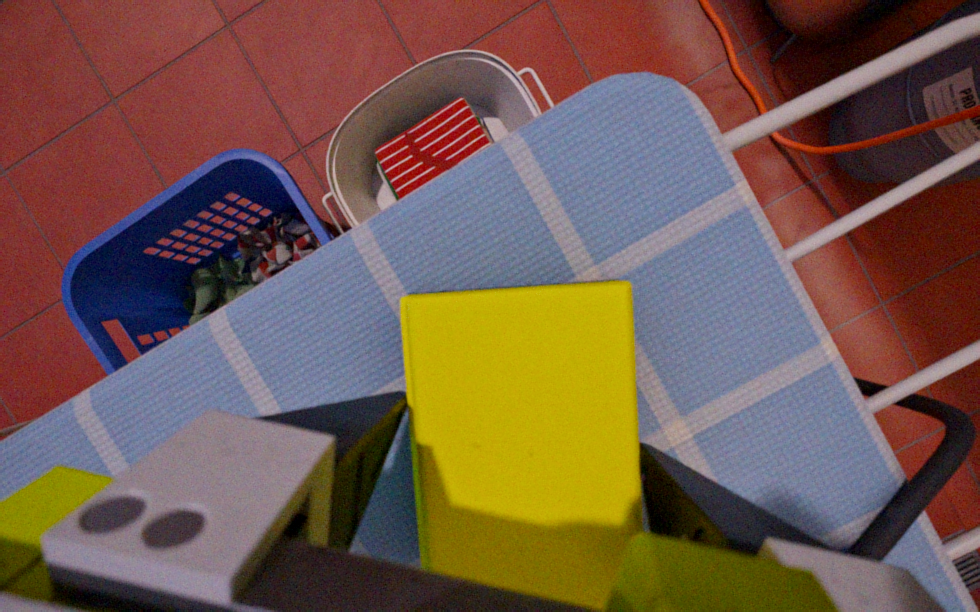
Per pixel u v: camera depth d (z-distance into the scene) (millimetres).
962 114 642
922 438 1016
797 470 147
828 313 1002
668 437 148
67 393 1082
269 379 152
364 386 151
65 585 51
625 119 141
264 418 93
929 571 148
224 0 1000
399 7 987
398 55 995
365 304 149
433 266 147
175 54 1013
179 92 1019
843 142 937
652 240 144
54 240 1055
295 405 152
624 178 143
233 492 59
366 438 95
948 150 732
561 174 143
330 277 149
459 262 147
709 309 145
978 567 1034
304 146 1018
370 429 99
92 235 1050
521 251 146
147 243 857
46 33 1020
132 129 1030
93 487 68
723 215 142
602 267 145
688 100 141
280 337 151
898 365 1004
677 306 145
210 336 152
